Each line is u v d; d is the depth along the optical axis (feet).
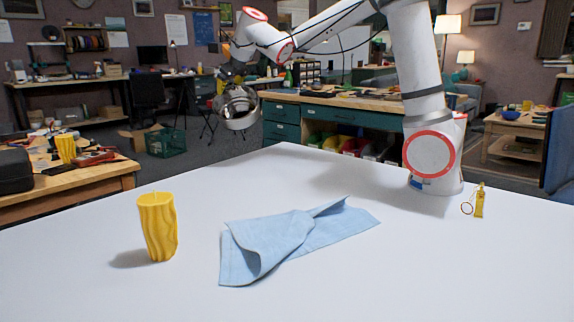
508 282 1.992
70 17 16.836
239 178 3.622
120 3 18.317
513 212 2.783
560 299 1.859
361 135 9.265
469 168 11.290
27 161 4.135
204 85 20.420
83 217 2.875
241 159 4.221
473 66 17.954
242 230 2.471
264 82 16.233
